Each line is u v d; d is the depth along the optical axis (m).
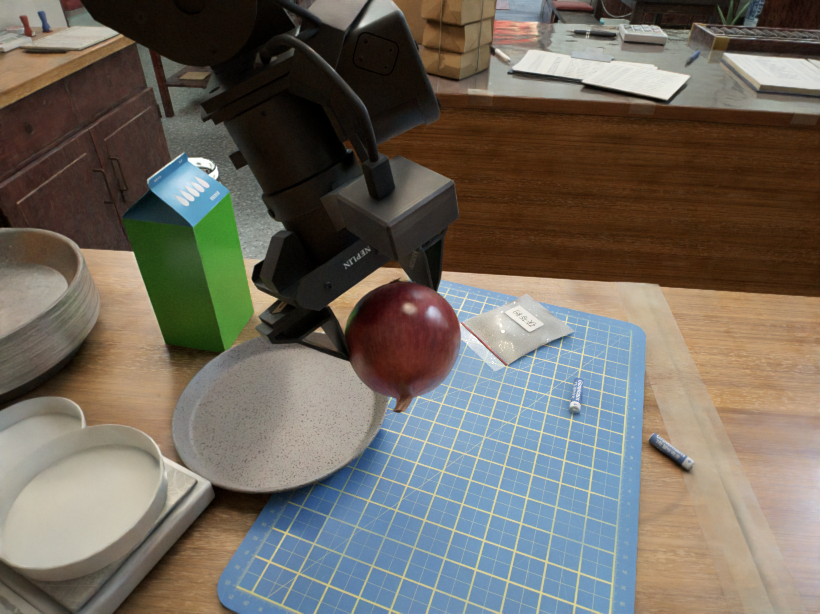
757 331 0.657
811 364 0.613
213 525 0.446
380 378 0.342
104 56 1.659
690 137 1.059
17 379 0.512
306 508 0.456
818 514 0.464
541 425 0.532
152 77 4.335
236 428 0.515
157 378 0.574
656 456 0.510
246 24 0.256
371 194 0.250
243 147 0.305
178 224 0.507
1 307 0.571
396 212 0.241
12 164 1.360
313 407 0.535
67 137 1.552
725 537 0.446
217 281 0.563
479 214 1.202
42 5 1.962
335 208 0.295
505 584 0.410
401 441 0.513
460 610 0.395
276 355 0.595
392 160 0.272
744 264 1.225
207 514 0.453
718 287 1.268
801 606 0.403
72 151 1.549
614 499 0.469
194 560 0.422
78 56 1.544
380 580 0.411
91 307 0.586
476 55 1.123
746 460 0.508
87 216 1.631
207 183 0.545
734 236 1.183
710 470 0.498
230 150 3.207
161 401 0.549
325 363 0.585
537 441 0.517
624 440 0.519
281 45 0.257
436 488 0.474
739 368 0.606
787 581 0.418
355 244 0.309
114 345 0.612
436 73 1.120
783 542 0.444
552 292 0.710
